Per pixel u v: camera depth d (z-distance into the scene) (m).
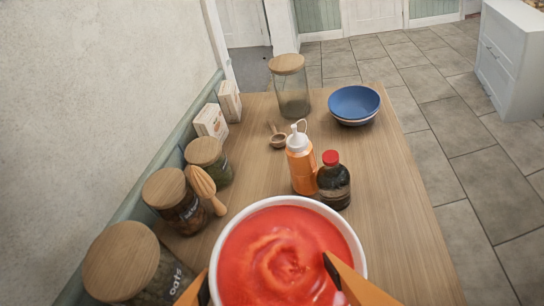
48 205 0.167
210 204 0.385
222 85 0.687
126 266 0.149
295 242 0.105
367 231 0.302
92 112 0.305
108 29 0.383
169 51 0.577
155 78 0.500
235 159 0.518
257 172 0.474
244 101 0.773
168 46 0.576
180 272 0.193
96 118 0.310
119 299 0.112
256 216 0.115
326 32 3.369
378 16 3.278
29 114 0.193
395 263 0.232
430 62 2.310
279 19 2.798
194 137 0.590
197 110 0.623
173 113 0.537
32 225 0.134
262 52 3.272
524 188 0.762
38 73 0.223
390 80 2.162
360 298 0.052
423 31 3.094
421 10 3.202
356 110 0.644
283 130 0.614
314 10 3.306
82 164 0.250
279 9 2.767
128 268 0.147
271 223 0.114
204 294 0.063
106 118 0.332
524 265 0.432
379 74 2.304
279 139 0.575
